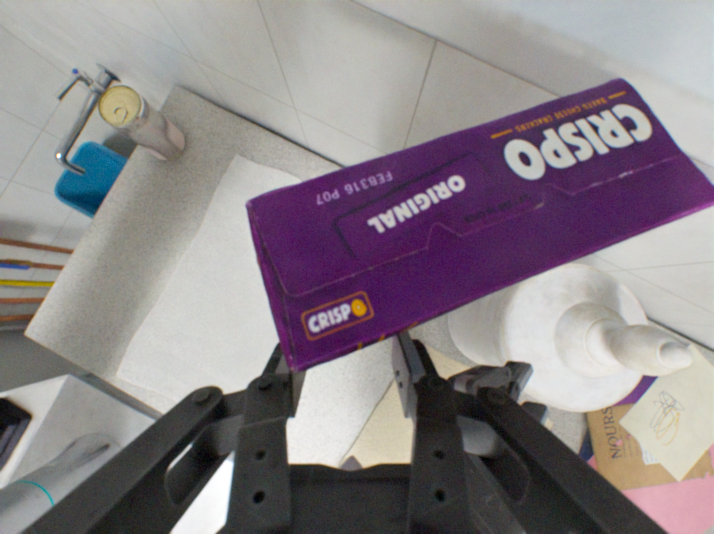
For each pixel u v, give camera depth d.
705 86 0.132
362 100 0.336
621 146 0.093
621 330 0.238
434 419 0.076
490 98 0.249
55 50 0.763
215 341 0.496
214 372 0.493
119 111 0.428
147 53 0.502
